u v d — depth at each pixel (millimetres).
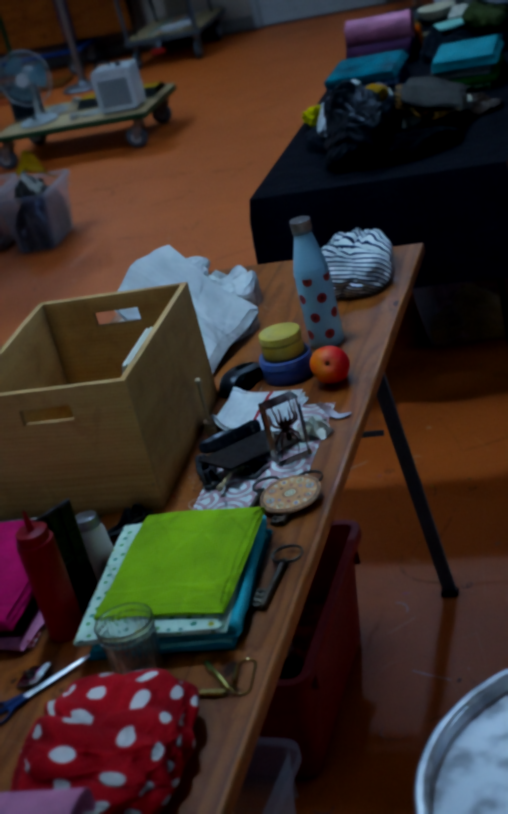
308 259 2533
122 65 7487
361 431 2302
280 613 1846
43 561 1847
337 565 2991
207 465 2224
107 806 1497
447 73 4102
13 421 2166
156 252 2754
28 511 2250
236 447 2266
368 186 3512
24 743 1596
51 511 1901
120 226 6364
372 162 3596
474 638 2933
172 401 2283
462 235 3496
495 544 3240
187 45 10262
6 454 2201
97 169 7454
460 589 3109
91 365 2543
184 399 2343
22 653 1905
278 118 7537
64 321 2508
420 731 2705
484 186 3426
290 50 9173
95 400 2114
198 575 1873
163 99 7810
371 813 2532
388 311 2709
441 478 3579
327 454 2226
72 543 1937
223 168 6863
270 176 3768
